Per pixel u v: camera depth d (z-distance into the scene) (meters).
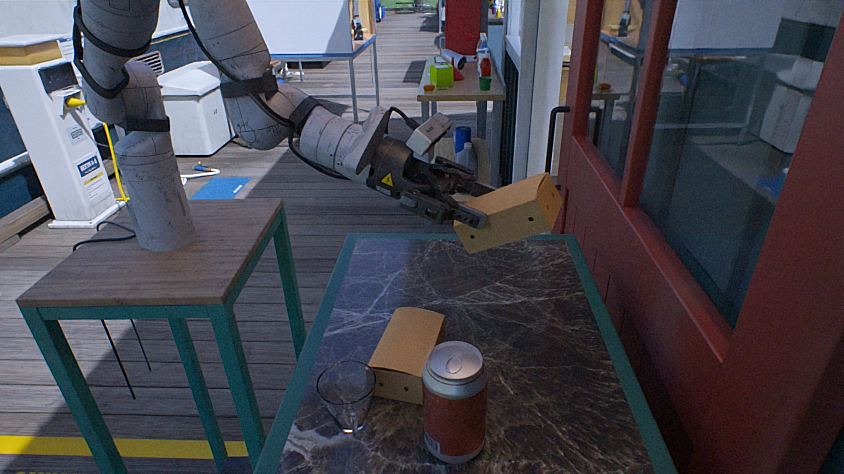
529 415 0.593
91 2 0.641
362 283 0.843
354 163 0.603
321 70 8.105
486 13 3.628
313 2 4.067
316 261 2.931
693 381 0.630
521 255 0.913
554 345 0.699
